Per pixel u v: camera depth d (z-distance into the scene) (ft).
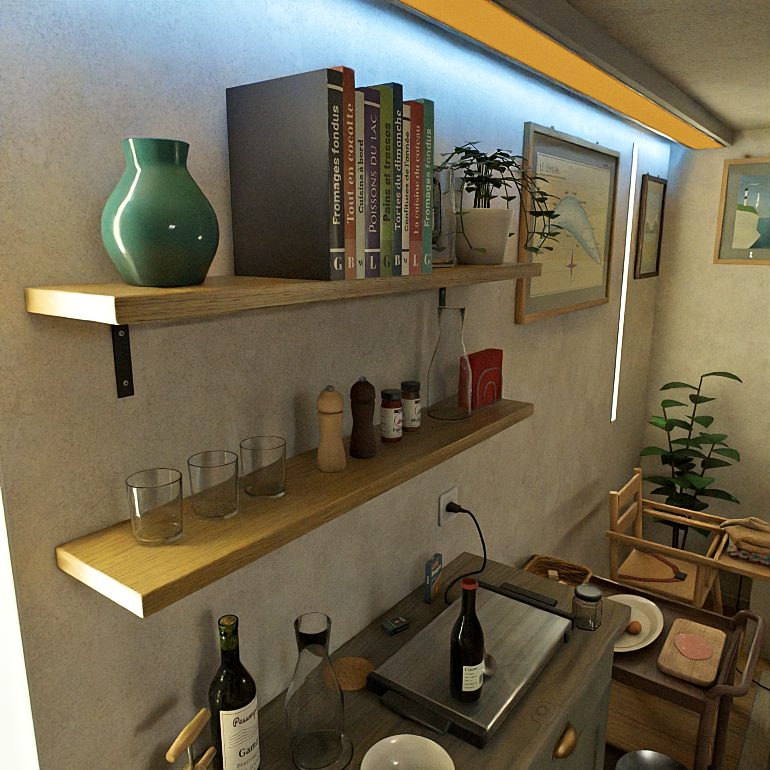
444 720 3.649
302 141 2.851
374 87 3.014
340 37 3.757
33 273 2.545
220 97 3.143
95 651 2.992
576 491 8.374
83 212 2.674
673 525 9.790
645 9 4.323
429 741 3.430
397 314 4.593
